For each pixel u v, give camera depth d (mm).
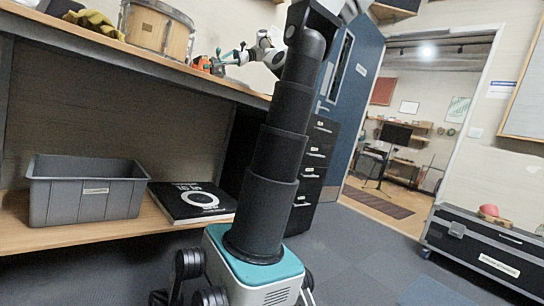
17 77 981
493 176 1913
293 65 594
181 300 829
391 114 6460
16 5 540
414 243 2184
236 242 642
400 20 2570
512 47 1903
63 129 1125
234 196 1656
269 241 627
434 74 5791
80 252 1015
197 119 1575
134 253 1097
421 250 2056
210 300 531
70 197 846
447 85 5574
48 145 1105
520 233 1543
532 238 1483
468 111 2069
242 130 1662
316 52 587
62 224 858
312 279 724
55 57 1040
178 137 1521
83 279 887
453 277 1700
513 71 1886
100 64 1094
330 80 2158
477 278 1788
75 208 868
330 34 634
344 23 751
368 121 6921
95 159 1090
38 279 839
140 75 1216
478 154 1993
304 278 708
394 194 4508
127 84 1250
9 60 903
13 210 874
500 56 1951
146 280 960
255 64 1763
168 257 1132
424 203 4440
